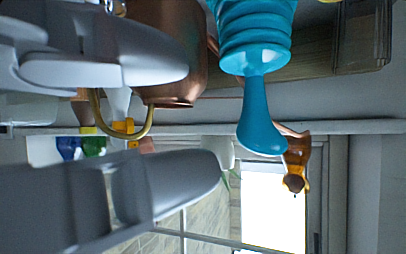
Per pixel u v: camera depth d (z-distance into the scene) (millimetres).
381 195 347
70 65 56
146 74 72
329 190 504
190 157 63
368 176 388
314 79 366
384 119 316
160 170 56
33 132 619
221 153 448
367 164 391
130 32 66
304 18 292
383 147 340
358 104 347
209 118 446
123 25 65
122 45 63
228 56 183
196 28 244
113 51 62
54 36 54
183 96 258
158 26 216
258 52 173
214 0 194
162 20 216
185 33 231
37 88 61
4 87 56
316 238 505
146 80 75
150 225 51
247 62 191
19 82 56
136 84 75
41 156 726
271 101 395
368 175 388
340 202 498
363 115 346
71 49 58
